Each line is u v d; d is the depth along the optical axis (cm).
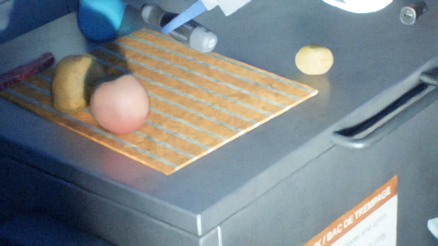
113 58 186.7
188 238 150.3
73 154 162.1
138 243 157.1
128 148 162.0
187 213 148.7
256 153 160.2
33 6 204.5
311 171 164.4
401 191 185.6
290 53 186.3
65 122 169.2
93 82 169.6
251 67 181.8
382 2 146.7
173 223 151.0
